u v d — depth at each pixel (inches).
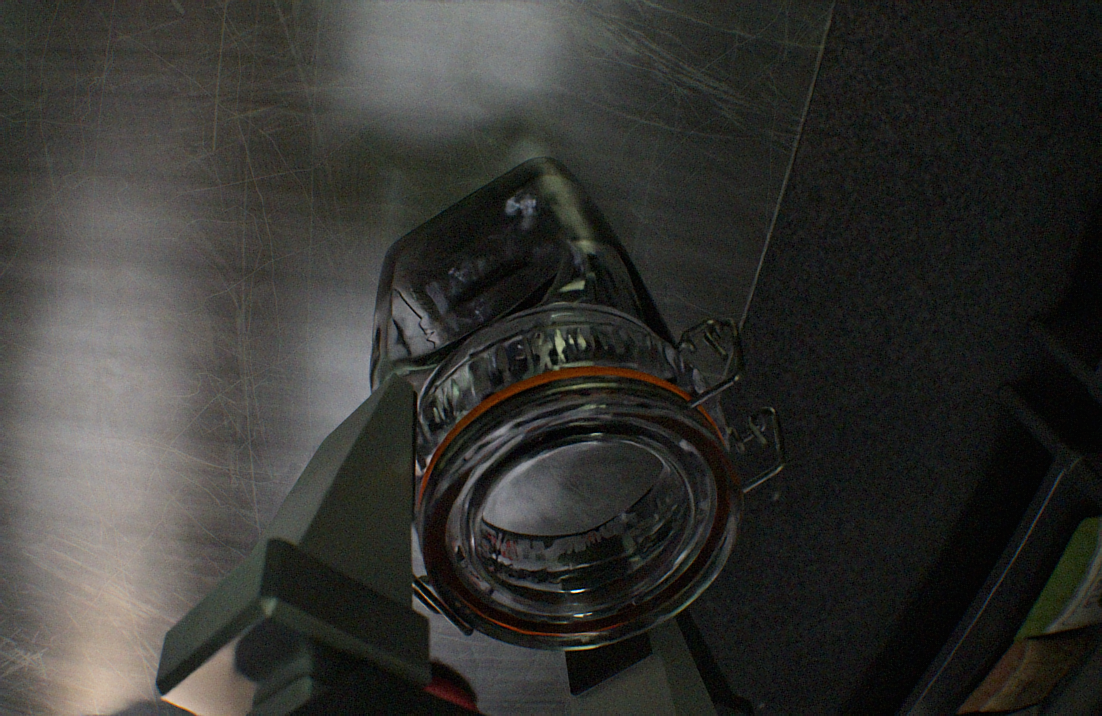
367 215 8.67
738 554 60.49
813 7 8.23
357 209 8.62
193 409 9.45
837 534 61.59
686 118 8.71
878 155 45.92
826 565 63.26
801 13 8.25
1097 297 54.88
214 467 9.91
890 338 52.87
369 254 8.90
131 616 10.99
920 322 52.67
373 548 4.32
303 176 8.32
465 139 8.44
